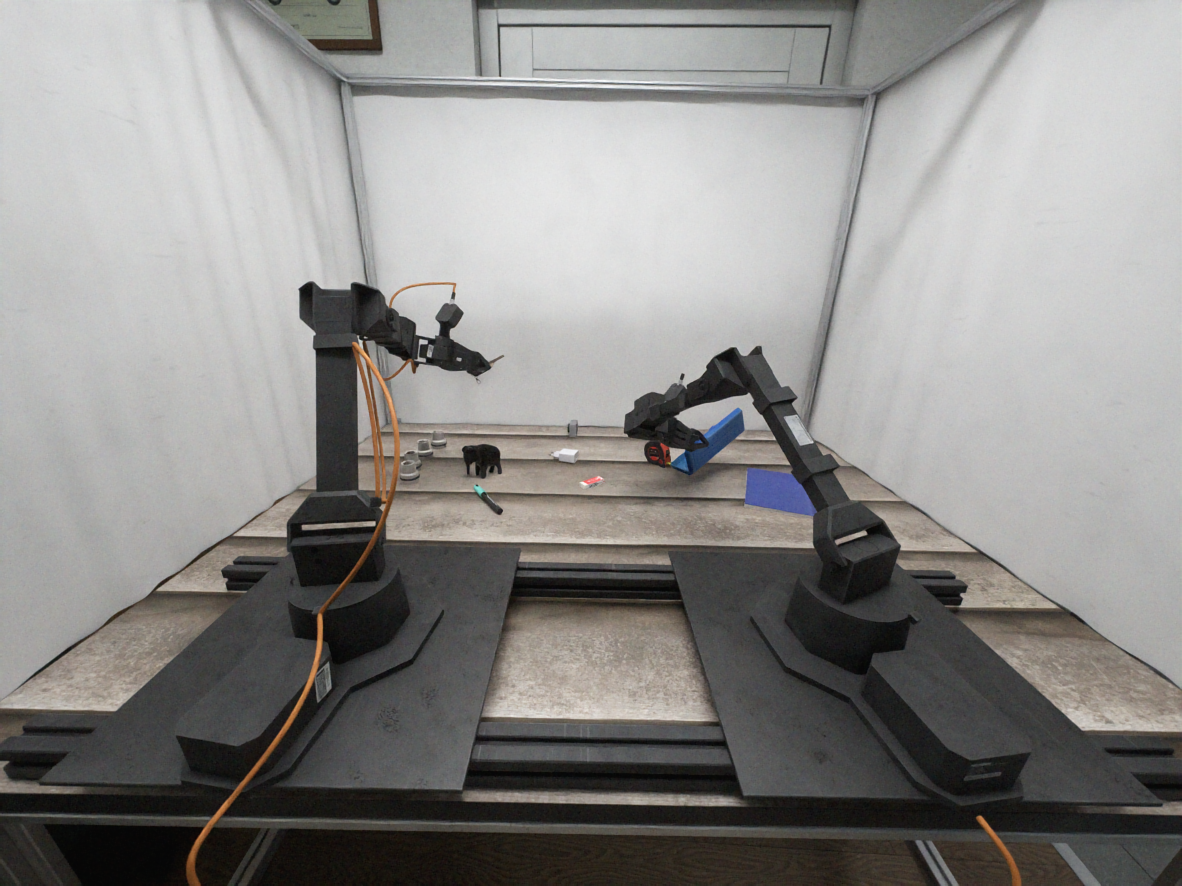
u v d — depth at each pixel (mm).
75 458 582
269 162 931
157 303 690
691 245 1329
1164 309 585
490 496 1018
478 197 1286
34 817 449
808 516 949
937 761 389
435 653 530
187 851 1059
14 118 514
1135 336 614
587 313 1402
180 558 740
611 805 422
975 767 374
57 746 422
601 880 1024
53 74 553
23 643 534
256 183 896
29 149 528
